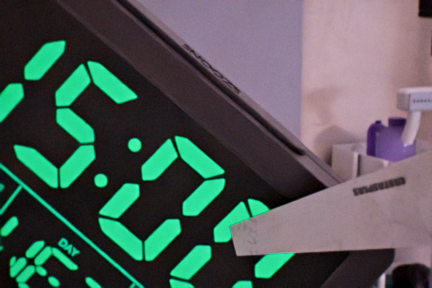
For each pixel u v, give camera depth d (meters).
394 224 0.261
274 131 0.308
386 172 0.260
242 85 2.538
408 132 2.488
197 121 0.308
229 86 0.311
